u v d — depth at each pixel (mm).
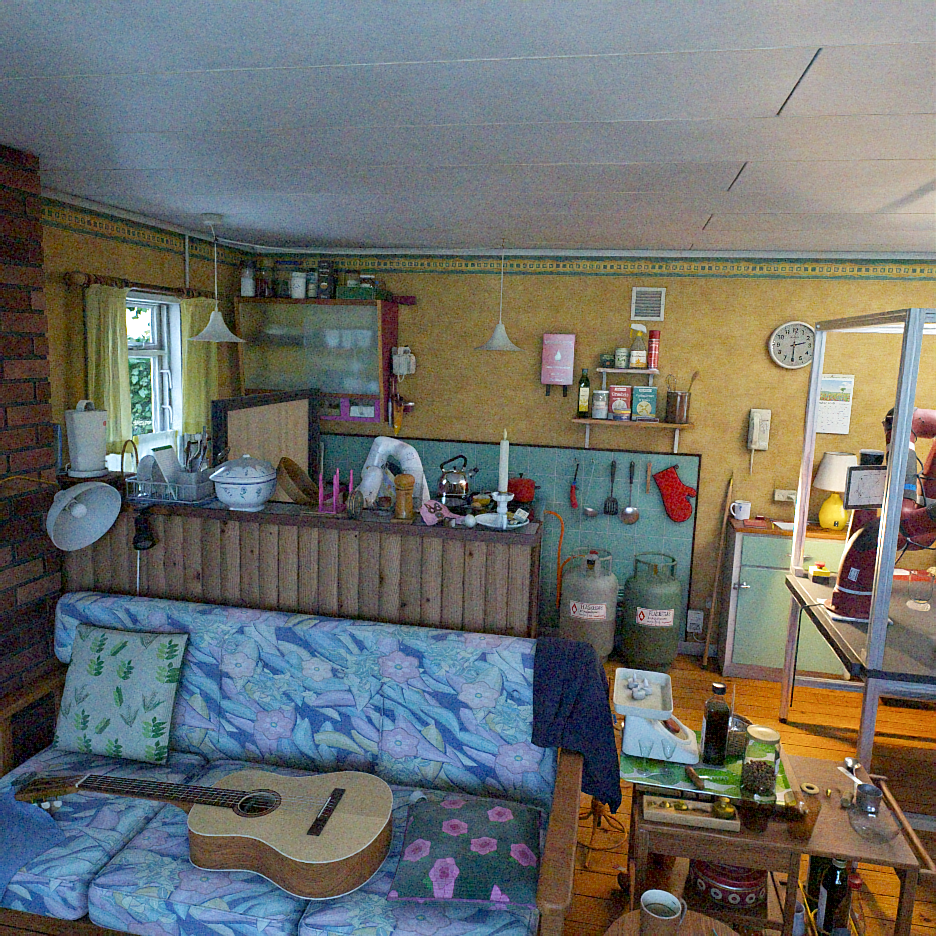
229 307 4150
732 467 4010
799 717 3497
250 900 1671
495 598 2307
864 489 2744
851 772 2095
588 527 4201
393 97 1635
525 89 1556
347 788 1922
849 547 2772
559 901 1471
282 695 2245
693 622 4135
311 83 1564
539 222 3188
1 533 2244
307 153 2151
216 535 2465
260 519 2410
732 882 1853
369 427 4378
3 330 2203
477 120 1781
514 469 4237
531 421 4187
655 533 4133
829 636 2646
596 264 3998
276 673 2249
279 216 3259
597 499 4169
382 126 1855
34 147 2189
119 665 2213
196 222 3509
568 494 4197
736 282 3875
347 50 1382
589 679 2065
